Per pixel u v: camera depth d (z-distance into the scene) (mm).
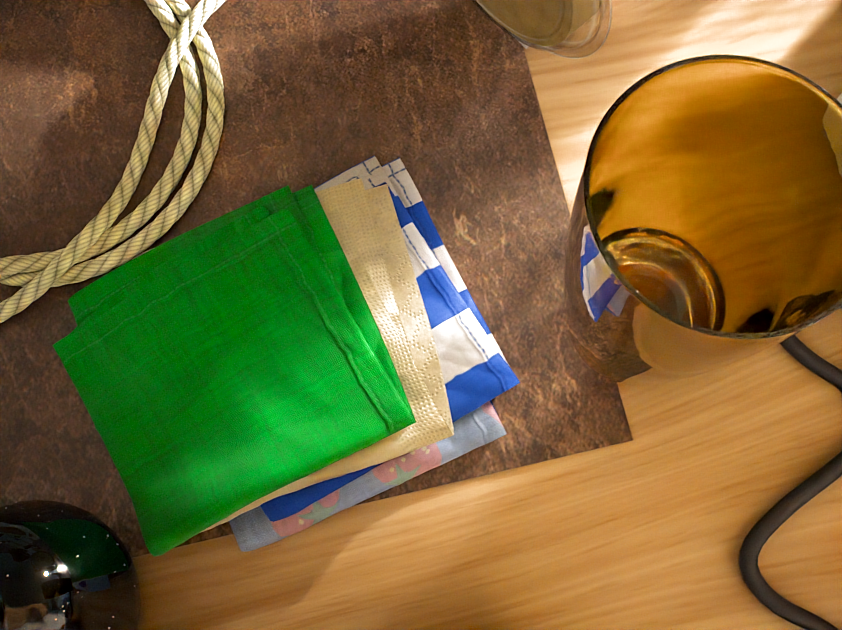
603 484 409
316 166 448
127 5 473
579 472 410
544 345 424
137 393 414
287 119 455
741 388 417
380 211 432
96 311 427
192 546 408
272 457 391
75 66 465
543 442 413
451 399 410
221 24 468
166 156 452
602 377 419
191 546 408
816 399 415
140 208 438
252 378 407
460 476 411
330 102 456
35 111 460
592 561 401
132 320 421
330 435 392
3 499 415
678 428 414
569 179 443
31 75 465
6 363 430
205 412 405
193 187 441
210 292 417
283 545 407
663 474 409
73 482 416
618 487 408
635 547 402
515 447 413
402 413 394
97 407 418
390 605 399
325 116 454
